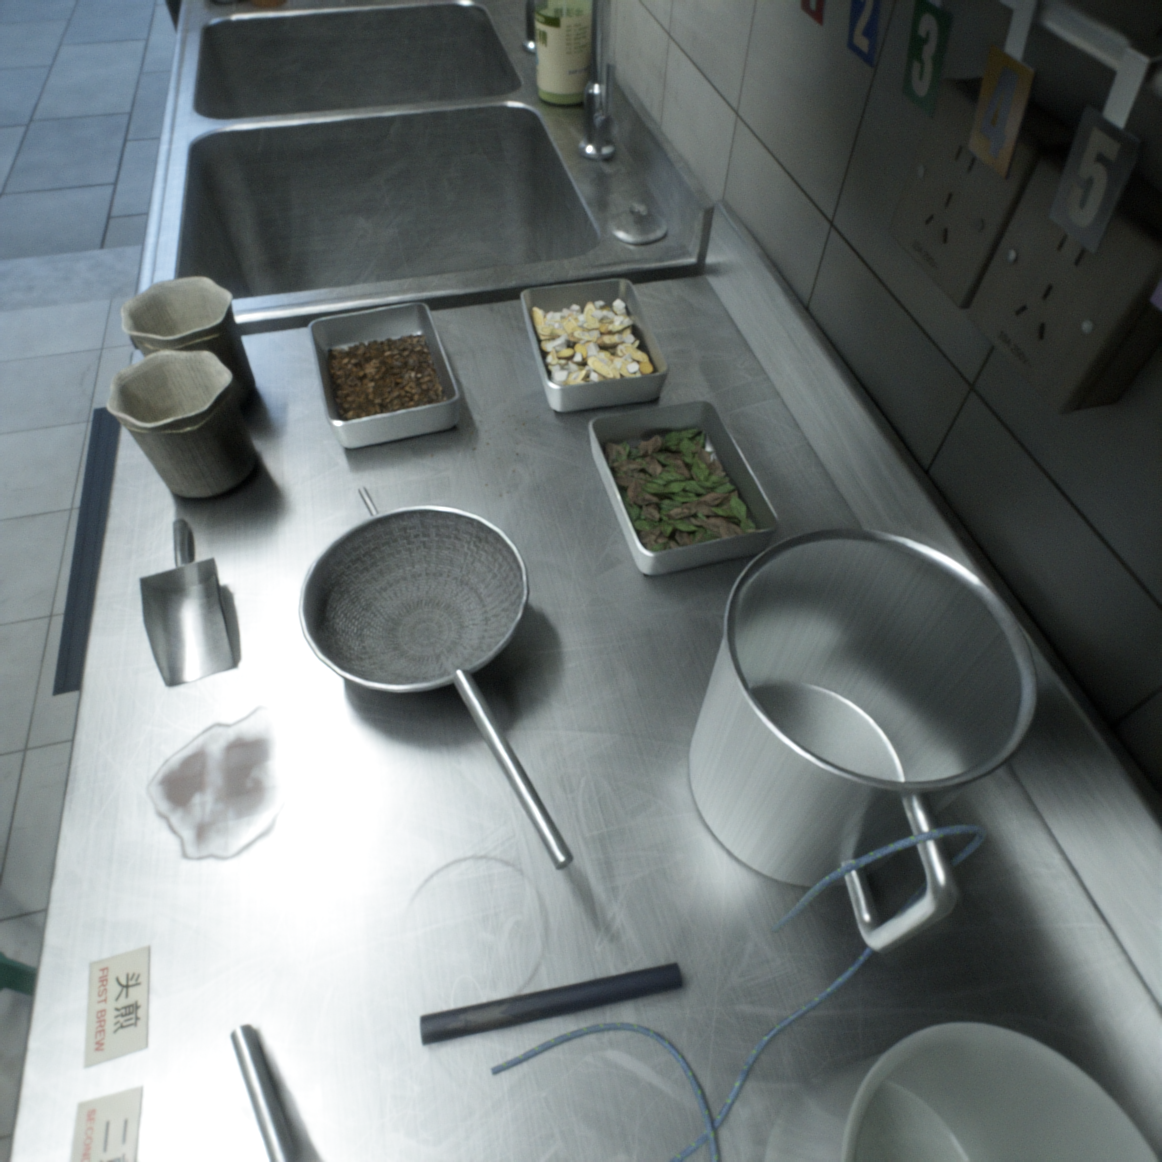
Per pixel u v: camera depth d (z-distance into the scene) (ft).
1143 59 0.870
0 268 7.510
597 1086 1.247
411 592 1.804
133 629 1.760
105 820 1.494
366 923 1.390
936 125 1.367
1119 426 1.249
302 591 1.615
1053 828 1.500
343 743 1.600
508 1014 1.269
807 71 1.920
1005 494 1.529
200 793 1.527
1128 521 1.266
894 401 1.828
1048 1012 1.322
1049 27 0.997
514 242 3.975
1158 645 1.255
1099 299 1.115
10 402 6.364
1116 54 0.913
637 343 2.362
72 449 6.045
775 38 2.036
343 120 3.375
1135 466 1.234
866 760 1.582
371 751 1.590
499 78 4.141
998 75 1.097
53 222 8.072
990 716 1.221
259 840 1.476
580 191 3.002
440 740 1.607
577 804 1.529
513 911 1.406
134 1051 1.262
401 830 1.492
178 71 3.616
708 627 1.789
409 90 4.534
